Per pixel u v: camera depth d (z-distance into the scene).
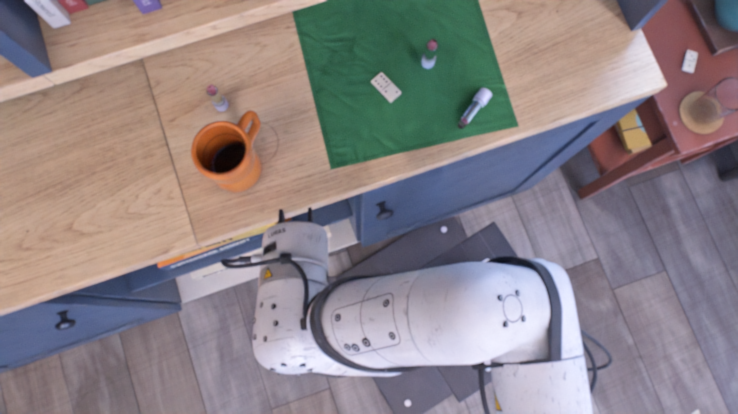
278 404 1.643
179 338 1.674
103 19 0.522
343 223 1.635
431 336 0.423
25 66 0.489
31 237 0.863
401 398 1.638
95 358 1.660
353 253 1.729
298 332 0.552
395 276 0.480
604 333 1.693
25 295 0.847
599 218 1.759
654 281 1.724
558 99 0.917
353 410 1.642
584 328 1.695
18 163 0.885
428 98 0.913
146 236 0.866
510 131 0.905
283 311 0.561
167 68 0.918
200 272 1.544
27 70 0.495
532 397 0.455
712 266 1.735
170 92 0.910
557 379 0.454
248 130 0.900
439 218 1.601
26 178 0.881
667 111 1.212
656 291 1.719
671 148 1.250
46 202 0.874
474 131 0.904
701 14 1.233
